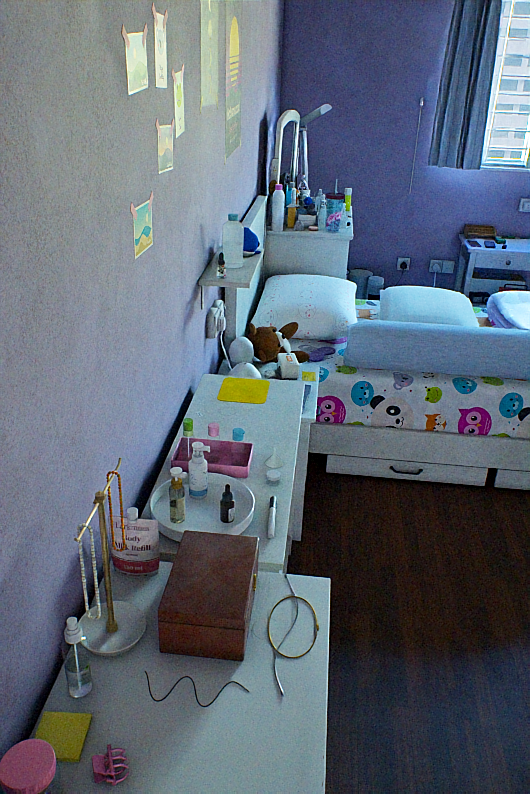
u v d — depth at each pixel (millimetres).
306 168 4331
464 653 2154
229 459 1788
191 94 1877
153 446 1759
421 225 4940
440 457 2924
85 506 1260
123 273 1380
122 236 1354
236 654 1170
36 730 1046
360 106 4626
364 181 4843
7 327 891
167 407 1888
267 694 1119
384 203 4897
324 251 3732
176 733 1050
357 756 1825
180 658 1179
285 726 1068
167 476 1712
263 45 3449
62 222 1045
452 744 1867
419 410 2878
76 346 1148
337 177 4850
